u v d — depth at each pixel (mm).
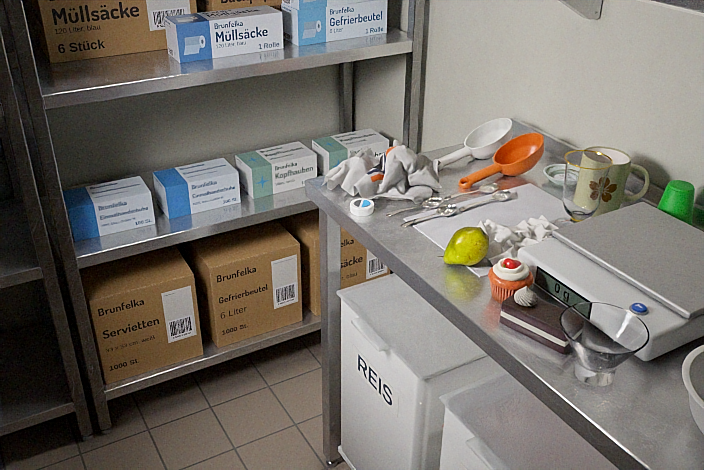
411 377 1517
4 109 1658
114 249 1950
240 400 2339
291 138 2614
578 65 1692
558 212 1544
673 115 1502
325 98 2613
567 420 1057
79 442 2177
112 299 2045
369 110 2589
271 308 2351
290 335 2405
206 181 2099
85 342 2027
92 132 2246
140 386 2190
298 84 2533
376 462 1789
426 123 2296
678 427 1003
